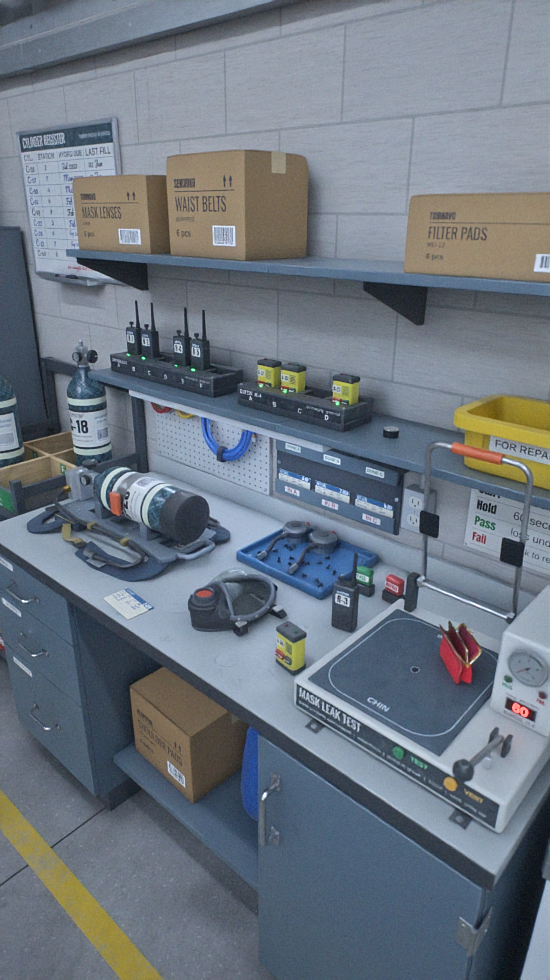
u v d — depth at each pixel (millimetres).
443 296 1511
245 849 1740
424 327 1567
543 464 1230
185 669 1406
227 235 1545
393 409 1697
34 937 1739
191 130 1885
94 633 1840
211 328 2076
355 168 1566
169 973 1659
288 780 1262
